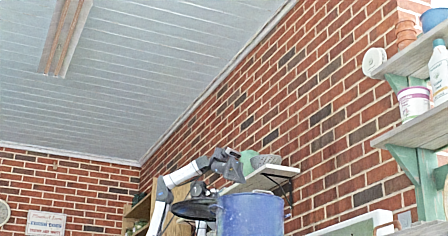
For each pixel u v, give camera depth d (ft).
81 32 11.877
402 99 6.298
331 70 9.314
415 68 6.768
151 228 8.952
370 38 8.439
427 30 6.339
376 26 8.350
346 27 9.118
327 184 8.825
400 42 6.711
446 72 5.782
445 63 5.822
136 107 15.939
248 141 11.907
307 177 9.418
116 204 19.375
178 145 16.466
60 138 18.249
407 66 6.727
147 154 19.302
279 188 10.265
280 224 6.399
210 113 14.389
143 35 12.436
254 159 9.986
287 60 10.873
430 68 6.012
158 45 12.817
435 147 6.565
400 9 7.981
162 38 12.538
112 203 19.331
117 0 11.249
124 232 16.403
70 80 14.477
